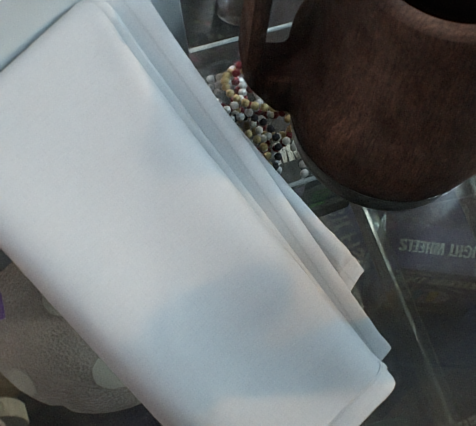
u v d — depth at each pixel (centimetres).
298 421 52.5
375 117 54.1
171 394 49.6
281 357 52.4
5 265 58.2
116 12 50.7
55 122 48.6
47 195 48.1
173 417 49.9
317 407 53.0
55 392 82.1
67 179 48.7
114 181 49.6
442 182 57.6
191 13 182.6
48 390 82.0
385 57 50.5
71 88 49.0
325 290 56.2
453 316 147.4
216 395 50.5
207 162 51.0
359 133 55.3
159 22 51.4
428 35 47.8
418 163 55.6
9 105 47.8
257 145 79.7
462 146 55.0
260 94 57.5
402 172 56.4
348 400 53.6
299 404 52.6
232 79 80.1
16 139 47.8
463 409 142.3
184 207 50.5
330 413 53.2
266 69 56.5
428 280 137.0
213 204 50.9
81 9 49.9
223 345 51.2
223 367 51.0
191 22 181.9
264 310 51.9
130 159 49.8
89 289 48.3
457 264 135.1
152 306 49.7
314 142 58.4
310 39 56.1
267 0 50.2
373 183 58.2
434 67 49.6
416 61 49.6
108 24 49.8
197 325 50.7
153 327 49.5
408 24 47.9
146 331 49.3
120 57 49.7
